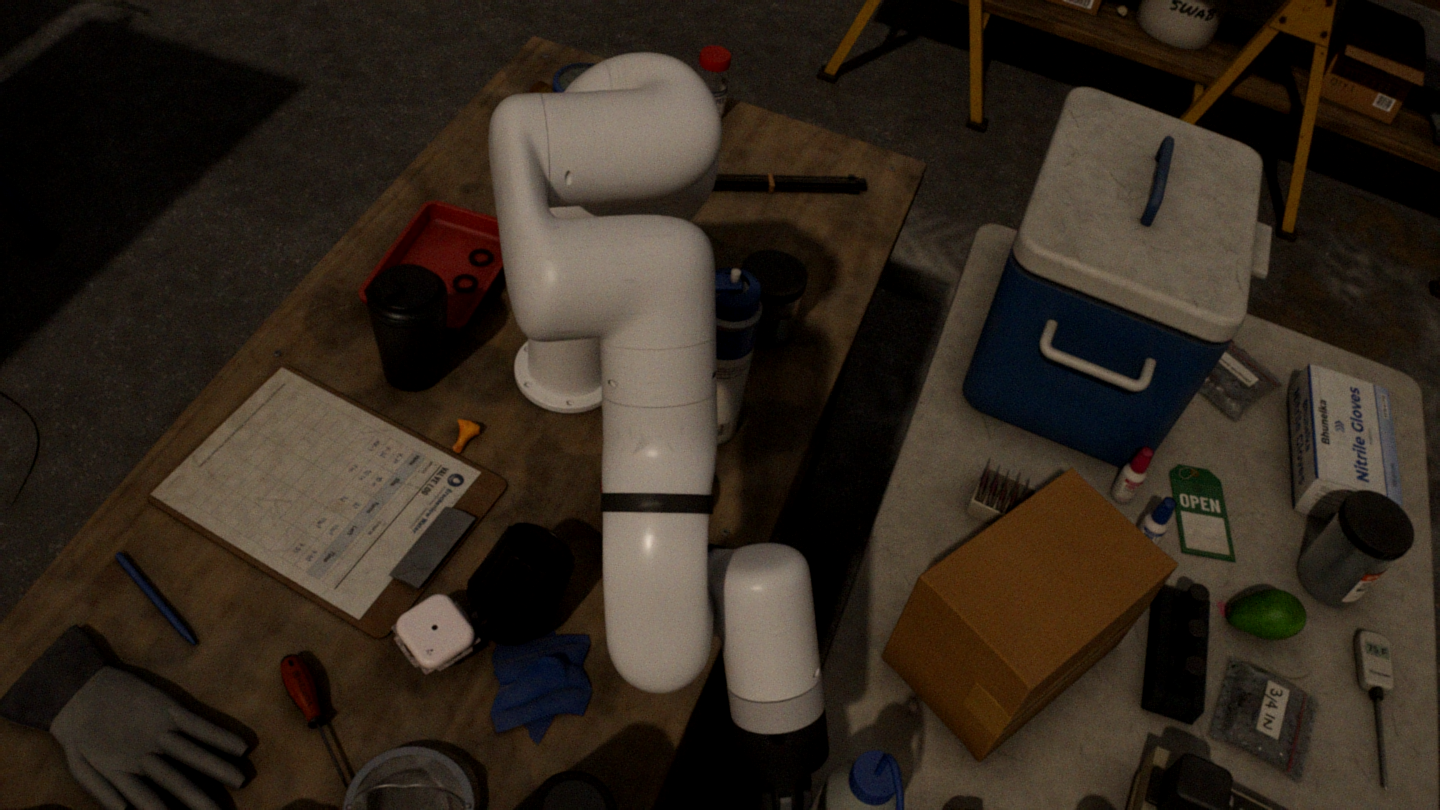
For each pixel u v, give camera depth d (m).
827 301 1.507
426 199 1.554
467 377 1.358
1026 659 1.075
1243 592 1.349
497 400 1.341
